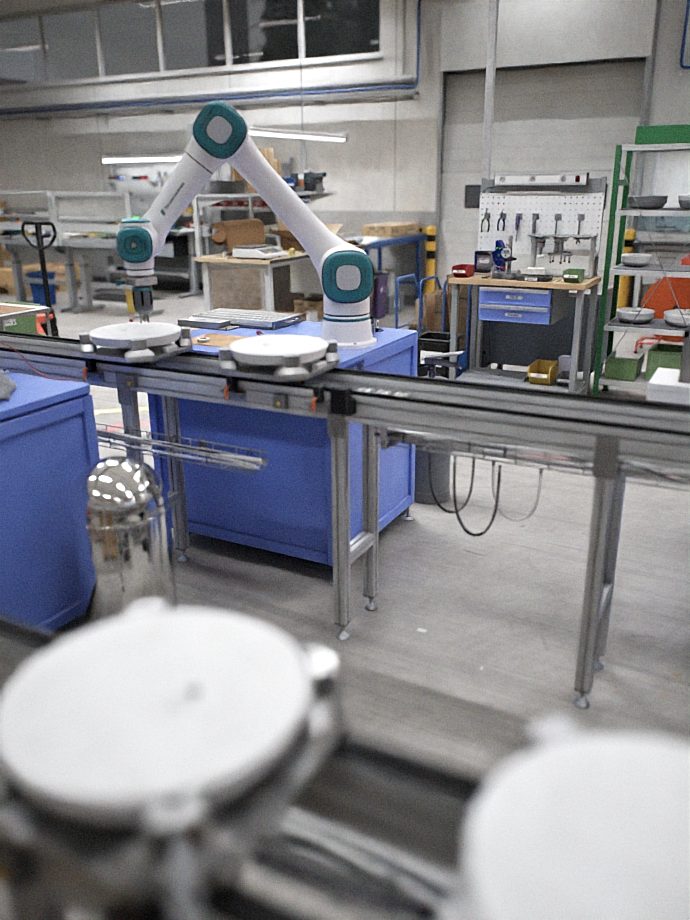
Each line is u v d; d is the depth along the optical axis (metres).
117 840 0.762
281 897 1.799
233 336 3.398
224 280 8.491
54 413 2.572
